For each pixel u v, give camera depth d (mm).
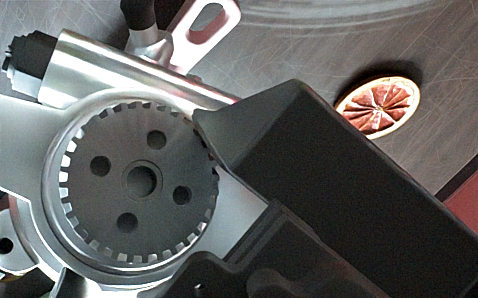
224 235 193
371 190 116
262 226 101
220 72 375
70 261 180
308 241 97
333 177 114
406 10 375
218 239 192
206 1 317
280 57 378
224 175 195
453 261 121
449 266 121
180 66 342
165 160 168
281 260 97
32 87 201
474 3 384
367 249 118
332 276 93
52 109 184
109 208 162
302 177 114
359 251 118
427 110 449
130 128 166
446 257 121
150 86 205
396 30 385
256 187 113
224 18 327
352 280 93
